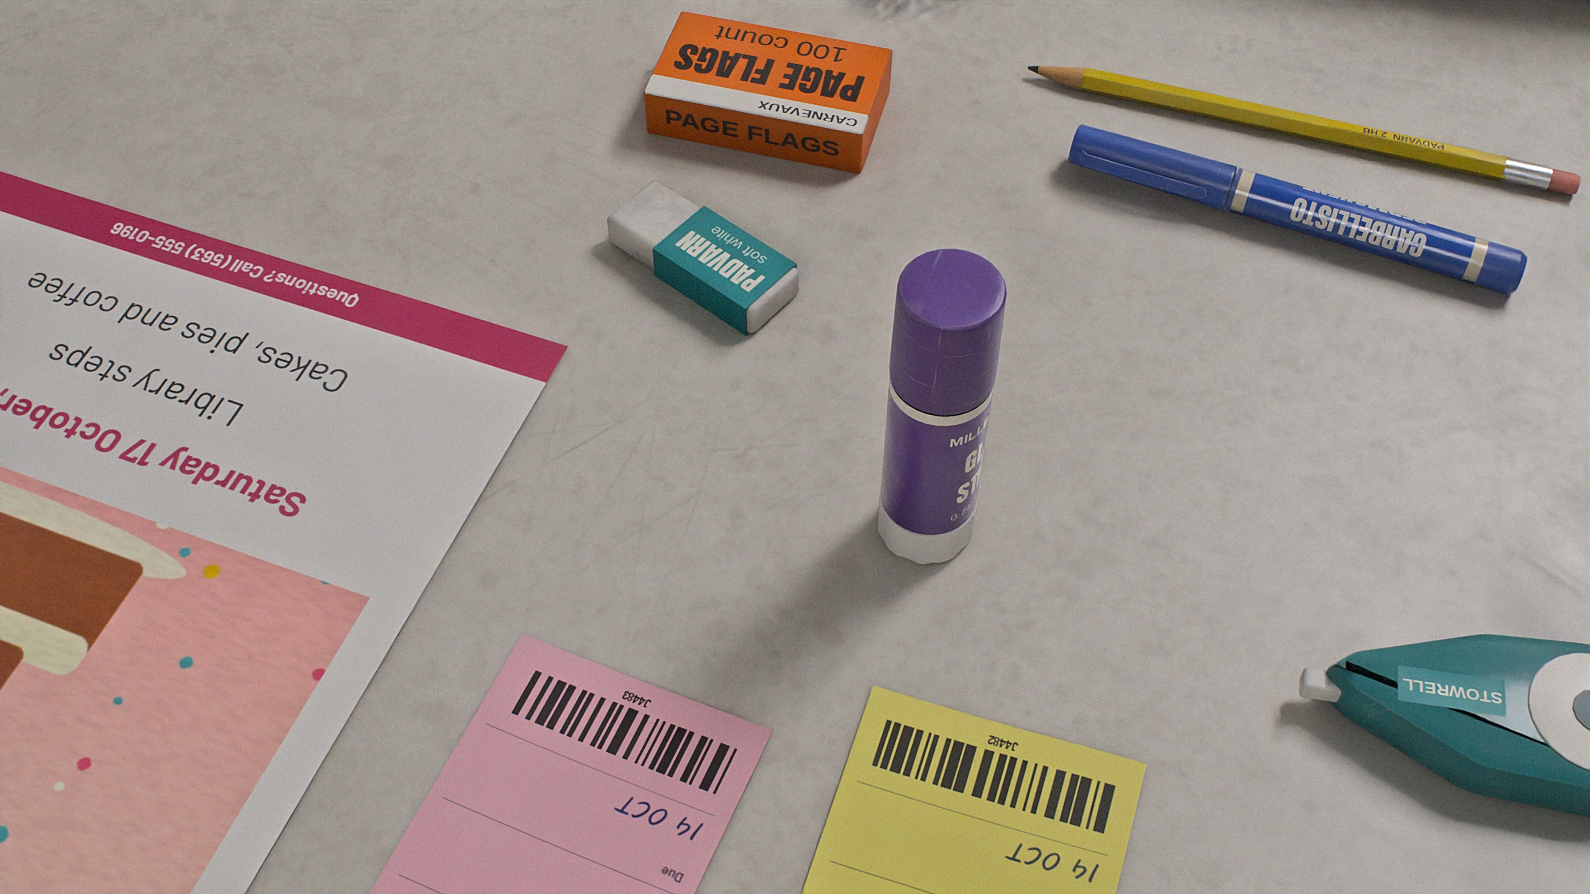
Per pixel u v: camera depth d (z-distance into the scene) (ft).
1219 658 1.517
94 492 1.618
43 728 1.477
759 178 1.849
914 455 1.451
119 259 1.783
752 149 1.864
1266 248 1.792
